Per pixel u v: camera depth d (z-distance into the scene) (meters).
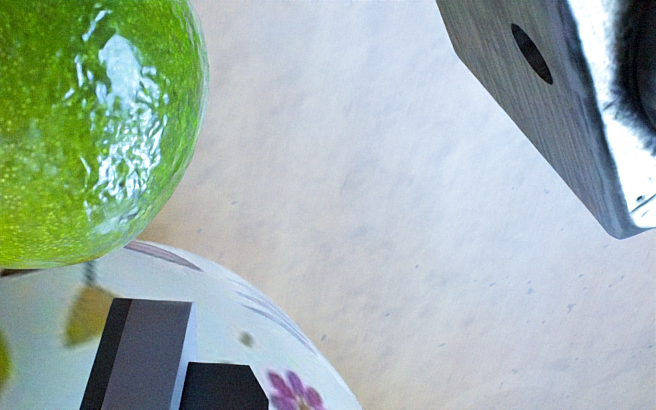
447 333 0.352
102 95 0.187
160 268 0.246
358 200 0.304
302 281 0.313
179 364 0.123
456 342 0.357
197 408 0.124
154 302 0.131
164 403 0.117
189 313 0.129
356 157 0.295
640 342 0.400
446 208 0.320
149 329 0.127
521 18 0.106
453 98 0.297
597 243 0.357
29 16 0.183
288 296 0.314
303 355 0.250
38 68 0.183
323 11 0.265
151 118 0.193
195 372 0.129
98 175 0.191
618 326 0.389
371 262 0.320
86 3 0.186
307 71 0.273
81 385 0.218
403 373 0.355
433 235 0.324
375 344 0.341
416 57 0.284
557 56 0.103
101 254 0.205
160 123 0.194
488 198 0.325
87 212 0.194
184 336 0.126
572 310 0.372
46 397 0.216
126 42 0.188
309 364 0.249
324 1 0.263
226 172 0.280
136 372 0.121
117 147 0.191
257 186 0.287
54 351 0.221
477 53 0.127
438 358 0.358
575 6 0.097
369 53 0.277
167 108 0.195
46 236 0.195
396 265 0.325
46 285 0.232
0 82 0.182
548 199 0.336
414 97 0.291
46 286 0.232
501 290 0.351
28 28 0.182
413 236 0.321
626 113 0.107
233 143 0.276
